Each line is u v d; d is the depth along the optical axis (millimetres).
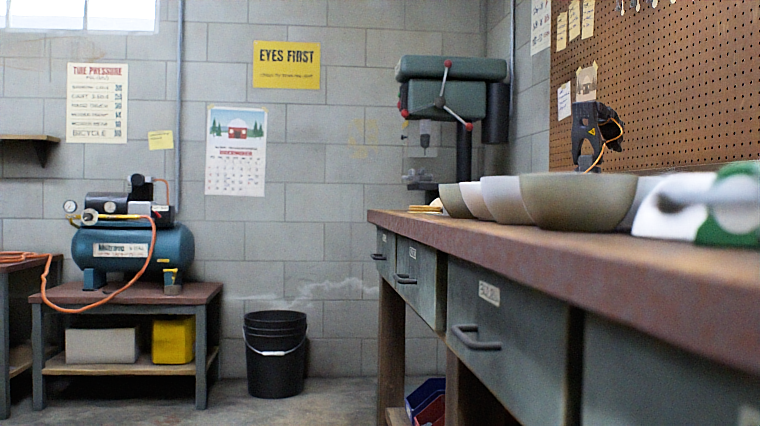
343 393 2964
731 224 510
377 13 3218
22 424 2439
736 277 319
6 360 2489
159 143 3114
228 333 3173
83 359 2716
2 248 3044
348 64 3208
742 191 218
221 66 3140
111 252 2755
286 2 3167
